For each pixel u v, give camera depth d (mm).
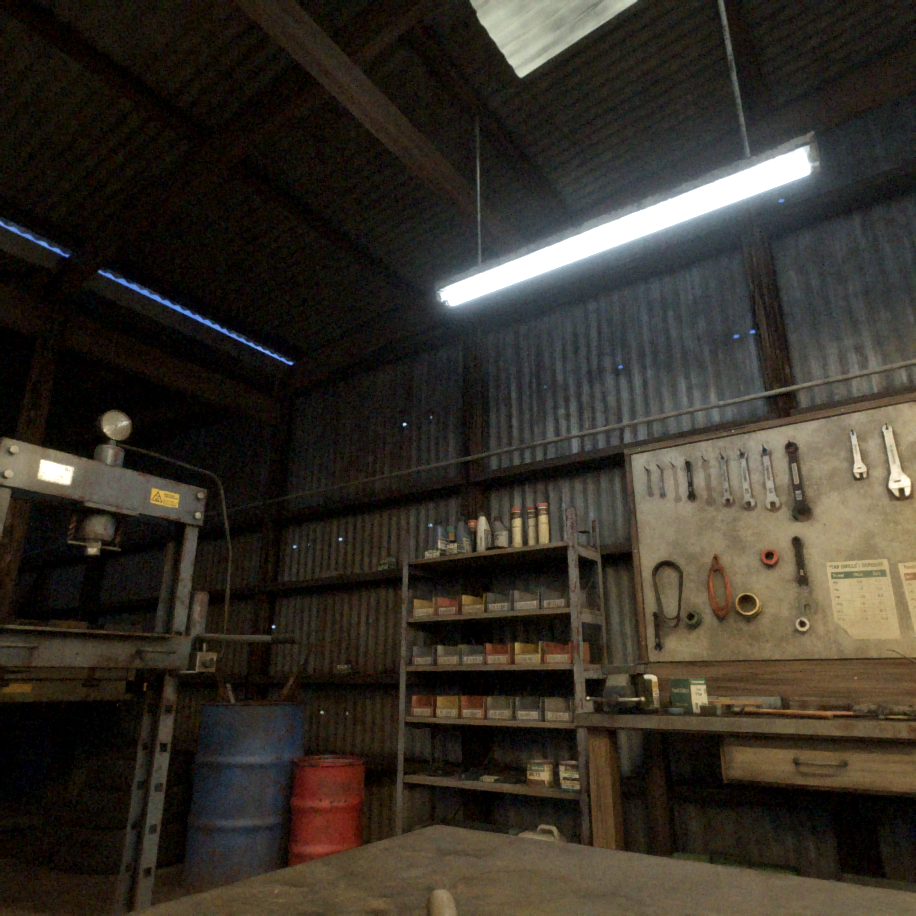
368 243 4027
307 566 4629
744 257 3295
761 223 3242
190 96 3015
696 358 3419
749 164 2257
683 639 2914
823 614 2638
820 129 3193
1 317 3557
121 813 3691
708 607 2890
